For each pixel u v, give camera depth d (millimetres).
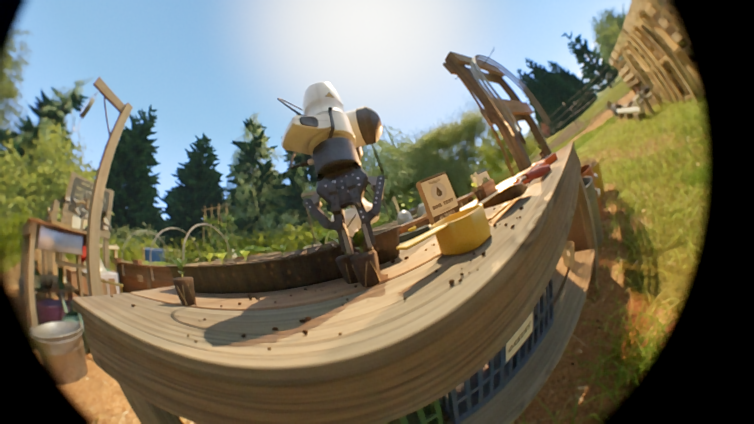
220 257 305
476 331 66
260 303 169
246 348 61
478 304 72
